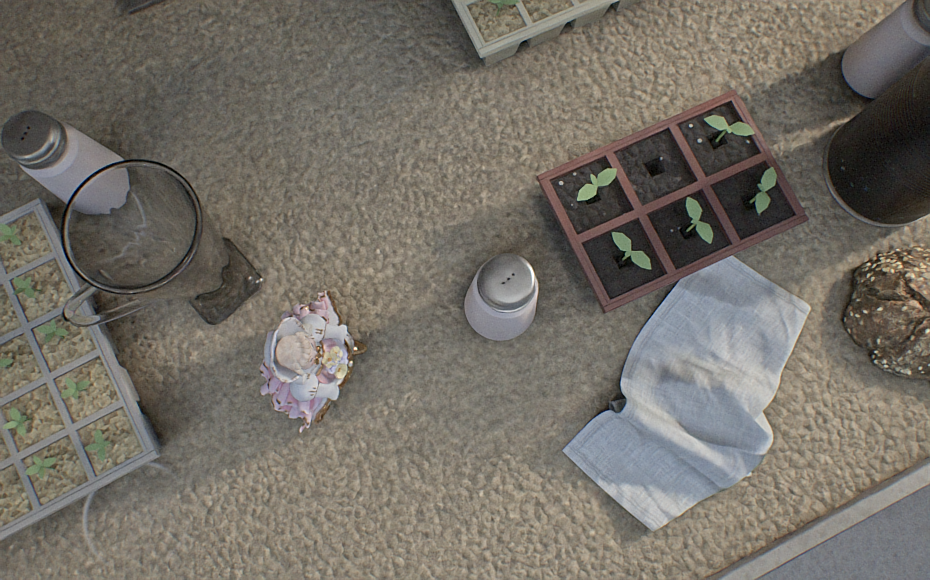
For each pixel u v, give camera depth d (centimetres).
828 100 63.7
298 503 57.2
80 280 56.0
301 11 65.2
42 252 56.0
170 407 58.6
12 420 53.5
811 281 60.7
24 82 63.9
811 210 61.8
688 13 65.3
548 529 56.8
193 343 59.5
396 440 58.1
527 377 59.1
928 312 56.4
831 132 63.1
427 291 60.4
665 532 56.8
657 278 55.5
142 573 56.2
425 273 60.7
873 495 56.1
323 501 57.3
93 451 53.1
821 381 59.1
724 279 60.2
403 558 56.4
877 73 60.1
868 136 55.4
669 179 57.3
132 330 59.8
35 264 55.6
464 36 64.8
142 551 56.5
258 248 61.1
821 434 58.3
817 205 61.9
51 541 56.7
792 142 62.9
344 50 64.6
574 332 59.8
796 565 131.1
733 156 57.7
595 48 64.6
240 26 65.0
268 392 53.9
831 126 63.3
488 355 59.4
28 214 56.5
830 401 58.7
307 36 64.8
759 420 57.2
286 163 62.5
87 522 56.9
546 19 59.6
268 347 46.9
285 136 63.0
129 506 57.2
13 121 51.4
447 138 63.0
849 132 58.8
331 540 56.7
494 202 61.9
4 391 53.9
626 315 60.1
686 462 56.5
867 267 59.2
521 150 62.8
